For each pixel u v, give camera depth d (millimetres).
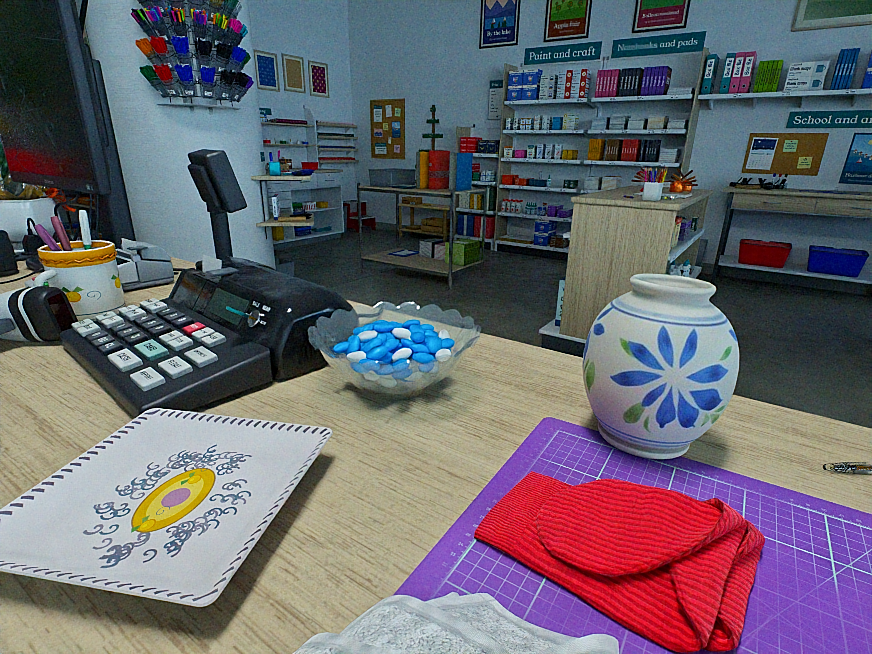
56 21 756
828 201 4055
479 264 4835
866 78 3908
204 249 3052
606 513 325
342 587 291
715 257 5092
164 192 2895
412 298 4119
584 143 5457
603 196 2823
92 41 2720
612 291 2791
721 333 370
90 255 683
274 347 526
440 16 6027
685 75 4759
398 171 4602
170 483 359
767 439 452
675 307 377
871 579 302
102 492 348
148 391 460
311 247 6082
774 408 507
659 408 374
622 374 383
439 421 470
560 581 291
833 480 397
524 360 609
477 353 627
